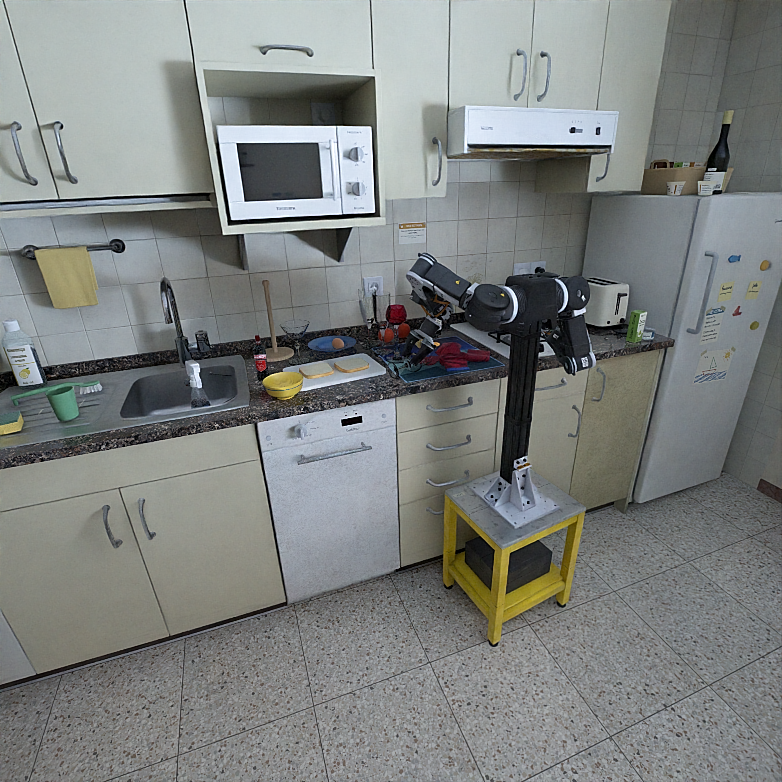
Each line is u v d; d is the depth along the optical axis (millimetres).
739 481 2343
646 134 1699
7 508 1174
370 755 1252
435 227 1896
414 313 2012
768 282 1828
